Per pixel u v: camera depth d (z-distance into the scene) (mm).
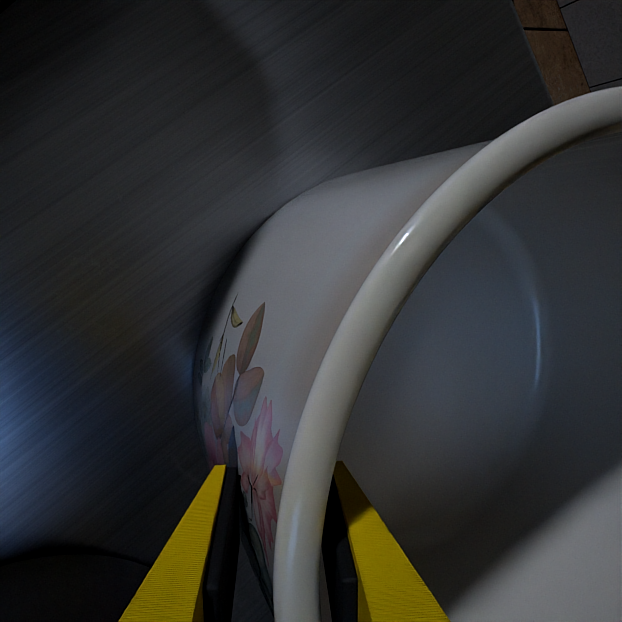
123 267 130
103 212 126
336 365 63
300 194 143
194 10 127
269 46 135
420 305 160
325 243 92
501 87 164
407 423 165
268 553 79
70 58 118
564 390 173
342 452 157
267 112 137
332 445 64
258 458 83
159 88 126
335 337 63
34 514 130
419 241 64
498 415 179
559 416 174
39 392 127
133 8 122
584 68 1290
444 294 163
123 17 121
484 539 167
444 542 171
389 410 161
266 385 85
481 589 151
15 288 121
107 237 127
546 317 176
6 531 128
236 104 134
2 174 117
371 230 81
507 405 180
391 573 63
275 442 77
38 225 121
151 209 130
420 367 163
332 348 63
